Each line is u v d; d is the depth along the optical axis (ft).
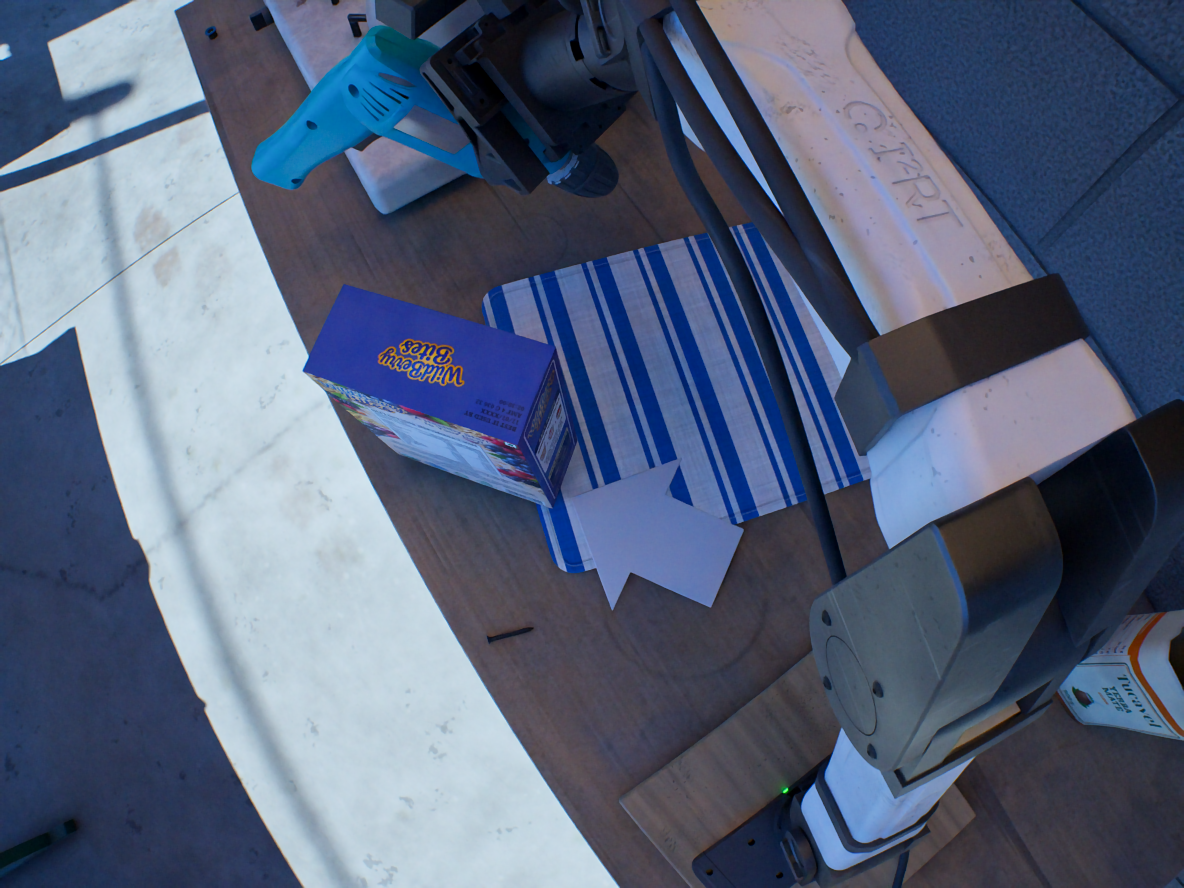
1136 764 1.654
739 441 1.946
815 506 0.956
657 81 0.722
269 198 2.205
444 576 1.848
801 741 1.678
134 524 4.743
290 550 4.716
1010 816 1.627
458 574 1.850
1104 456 0.492
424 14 1.039
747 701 1.754
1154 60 1.098
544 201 2.185
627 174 2.217
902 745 0.571
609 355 2.018
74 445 4.924
